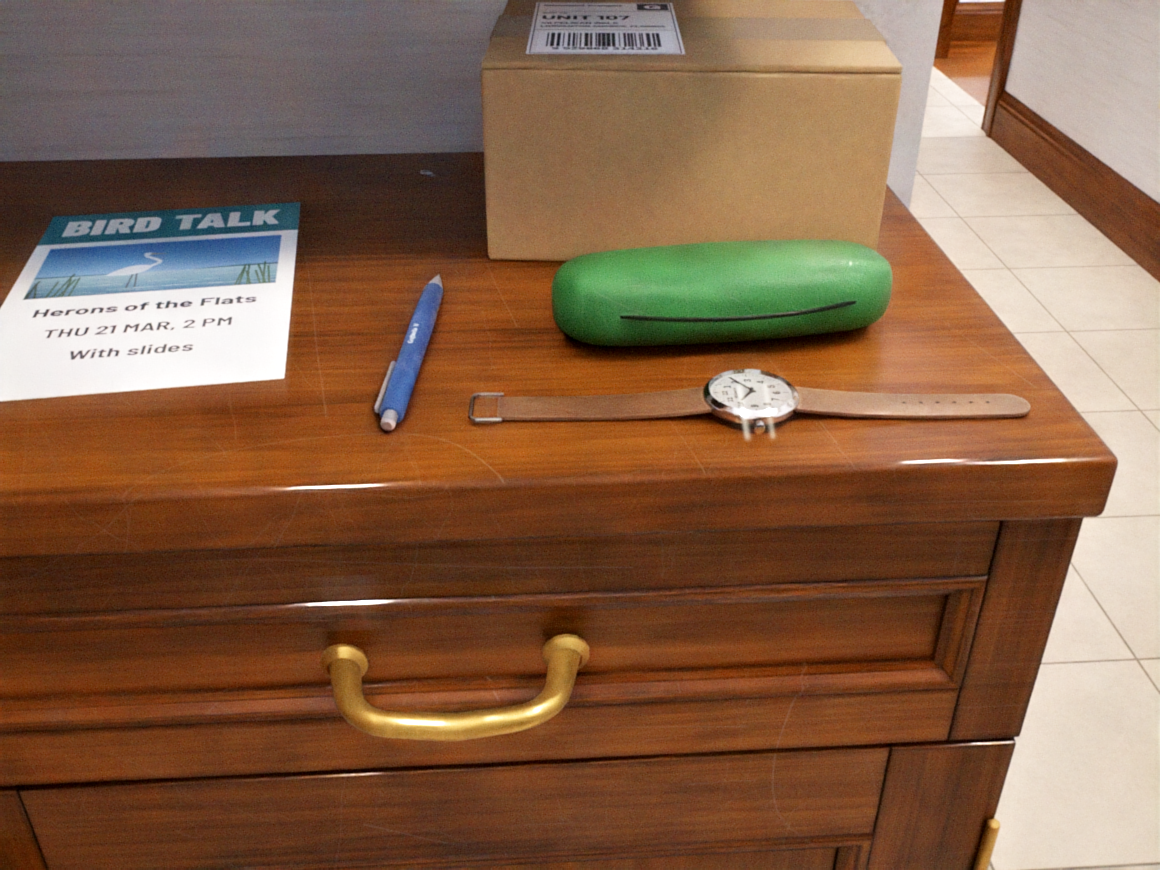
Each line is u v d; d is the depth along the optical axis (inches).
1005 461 17.69
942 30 171.39
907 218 26.12
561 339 21.07
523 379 19.81
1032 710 60.24
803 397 18.80
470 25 28.50
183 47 28.35
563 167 22.91
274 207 26.64
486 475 17.32
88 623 18.66
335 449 17.93
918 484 17.71
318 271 23.63
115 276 23.38
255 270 23.63
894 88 21.81
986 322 21.67
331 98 29.24
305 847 22.01
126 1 27.70
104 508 17.00
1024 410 18.71
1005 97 137.28
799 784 21.94
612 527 17.78
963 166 132.35
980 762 21.93
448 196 27.29
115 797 20.95
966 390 19.50
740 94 21.99
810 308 20.12
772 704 20.75
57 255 24.28
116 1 27.69
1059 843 53.16
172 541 17.39
